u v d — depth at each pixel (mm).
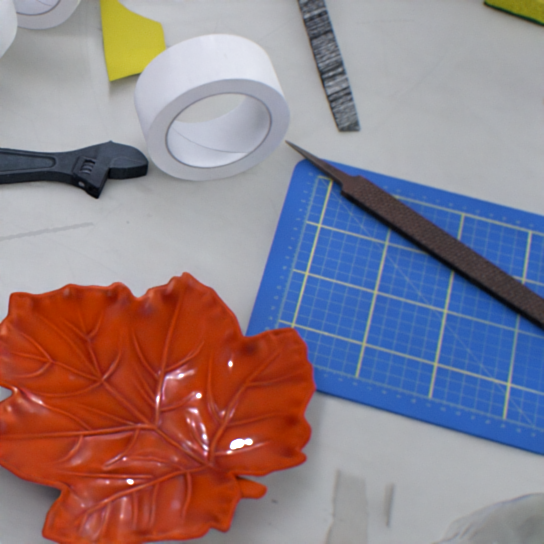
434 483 1001
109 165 1161
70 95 1229
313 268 1115
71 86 1236
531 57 1285
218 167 1164
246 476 998
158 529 937
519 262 1128
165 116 1113
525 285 1113
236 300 1096
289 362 1026
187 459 990
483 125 1228
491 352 1071
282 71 1259
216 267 1116
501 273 1111
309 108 1232
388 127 1221
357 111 1232
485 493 998
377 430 1027
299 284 1104
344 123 1218
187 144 1173
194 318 1056
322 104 1235
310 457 1010
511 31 1306
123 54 1252
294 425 991
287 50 1277
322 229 1141
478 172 1192
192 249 1126
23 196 1154
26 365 1025
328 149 1202
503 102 1247
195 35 1284
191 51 1116
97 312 1057
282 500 987
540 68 1276
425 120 1228
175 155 1150
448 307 1096
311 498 989
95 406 1018
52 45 1268
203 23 1295
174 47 1125
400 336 1077
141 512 954
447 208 1161
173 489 970
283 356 1031
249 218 1149
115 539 928
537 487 1003
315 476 1000
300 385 1012
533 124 1231
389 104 1239
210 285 1104
